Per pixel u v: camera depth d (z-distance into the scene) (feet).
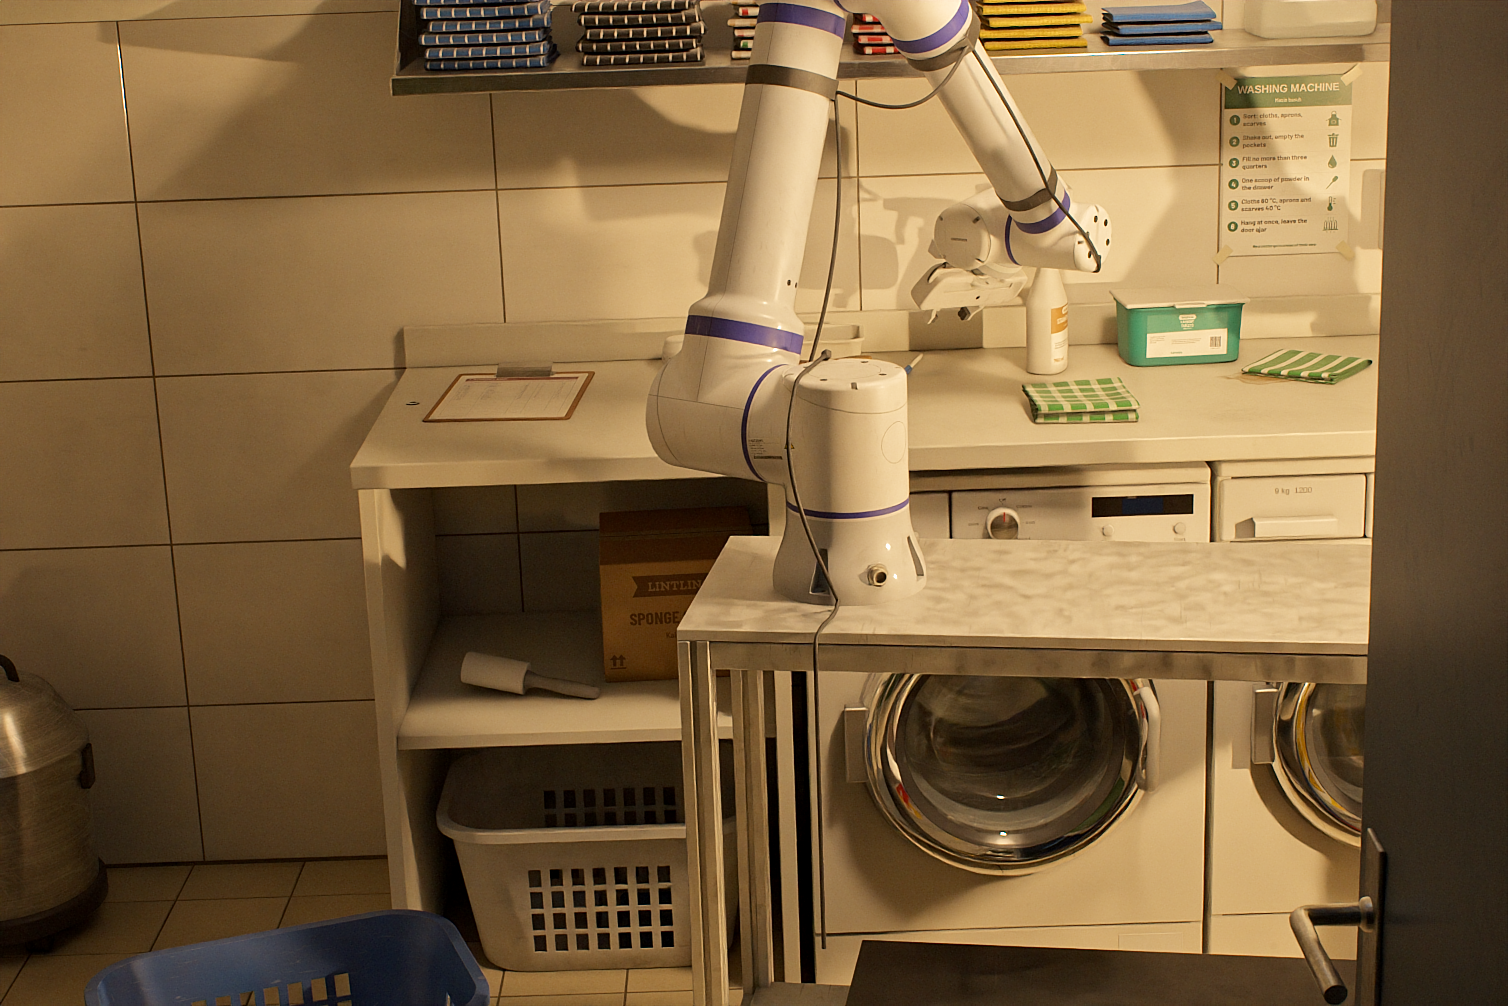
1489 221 4.680
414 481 11.626
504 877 12.741
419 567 13.227
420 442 11.982
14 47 13.158
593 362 13.567
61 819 13.250
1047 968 11.065
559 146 13.314
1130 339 12.969
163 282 13.513
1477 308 4.785
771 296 10.528
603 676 12.951
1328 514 11.898
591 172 13.354
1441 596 5.133
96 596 14.009
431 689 12.850
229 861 14.471
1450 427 5.021
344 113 13.261
